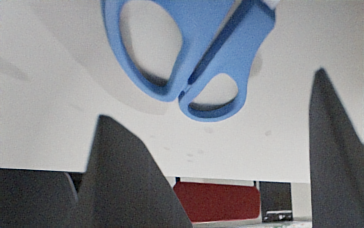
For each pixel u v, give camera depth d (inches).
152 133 4.39
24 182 14.16
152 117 3.76
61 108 3.30
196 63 2.35
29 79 2.65
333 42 2.42
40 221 15.07
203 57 2.45
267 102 3.55
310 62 2.71
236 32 2.00
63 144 4.61
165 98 2.95
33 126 3.77
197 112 3.54
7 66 2.42
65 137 4.28
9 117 3.44
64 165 5.99
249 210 30.48
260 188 83.12
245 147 5.61
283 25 2.16
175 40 2.25
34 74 2.57
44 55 2.31
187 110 3.31
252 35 2.04
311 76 2.98
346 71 2.93
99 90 2.95
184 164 6.74
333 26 2.22
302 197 95.90
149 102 3.31
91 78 2.71
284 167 8.07
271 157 6.67
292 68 2.79
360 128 4.91
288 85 3.14
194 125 4.17
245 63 2.39
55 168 6.20
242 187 28.79
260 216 84.13
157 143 4.92
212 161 6.63
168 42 2.26
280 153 6.33
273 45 2.40
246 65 2.42
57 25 1.99
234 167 7.54
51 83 2.74
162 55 2.43
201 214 25.77
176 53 2.41
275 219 87.51
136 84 2.63
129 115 3.64
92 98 3.11
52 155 5.19
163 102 3.34
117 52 2.13
